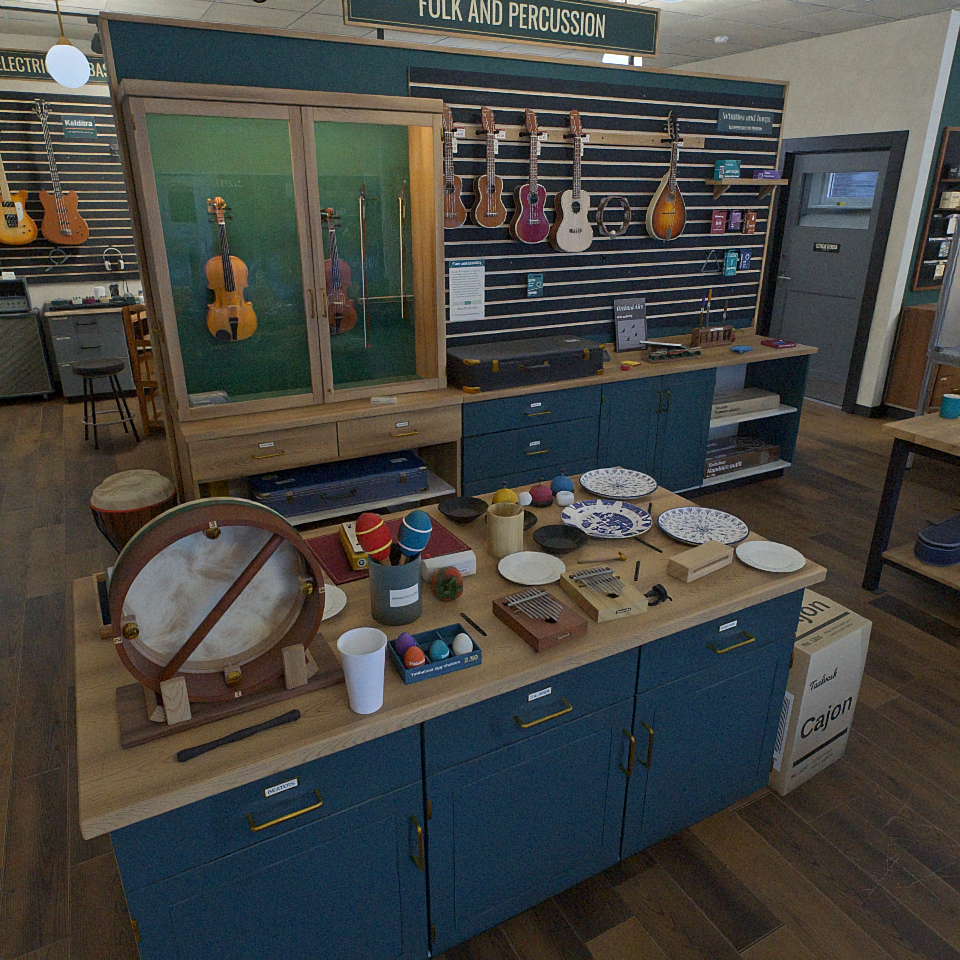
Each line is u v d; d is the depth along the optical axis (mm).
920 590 3400
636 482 2376
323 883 1417
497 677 1435
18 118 5963
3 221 6036
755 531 3987
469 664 1463
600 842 1818
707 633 1749
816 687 2127
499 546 1885
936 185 5420
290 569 1438
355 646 1355
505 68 3452
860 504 4336
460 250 3622
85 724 1306
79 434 5543
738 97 4128
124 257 6645
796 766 2221
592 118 3734
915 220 5480
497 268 3752
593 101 3705
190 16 5210
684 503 2240
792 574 1825
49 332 6571
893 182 5472
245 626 1432
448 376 3513
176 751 1243
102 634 1550
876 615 3198
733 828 2125
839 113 5776
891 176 5478
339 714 1332
